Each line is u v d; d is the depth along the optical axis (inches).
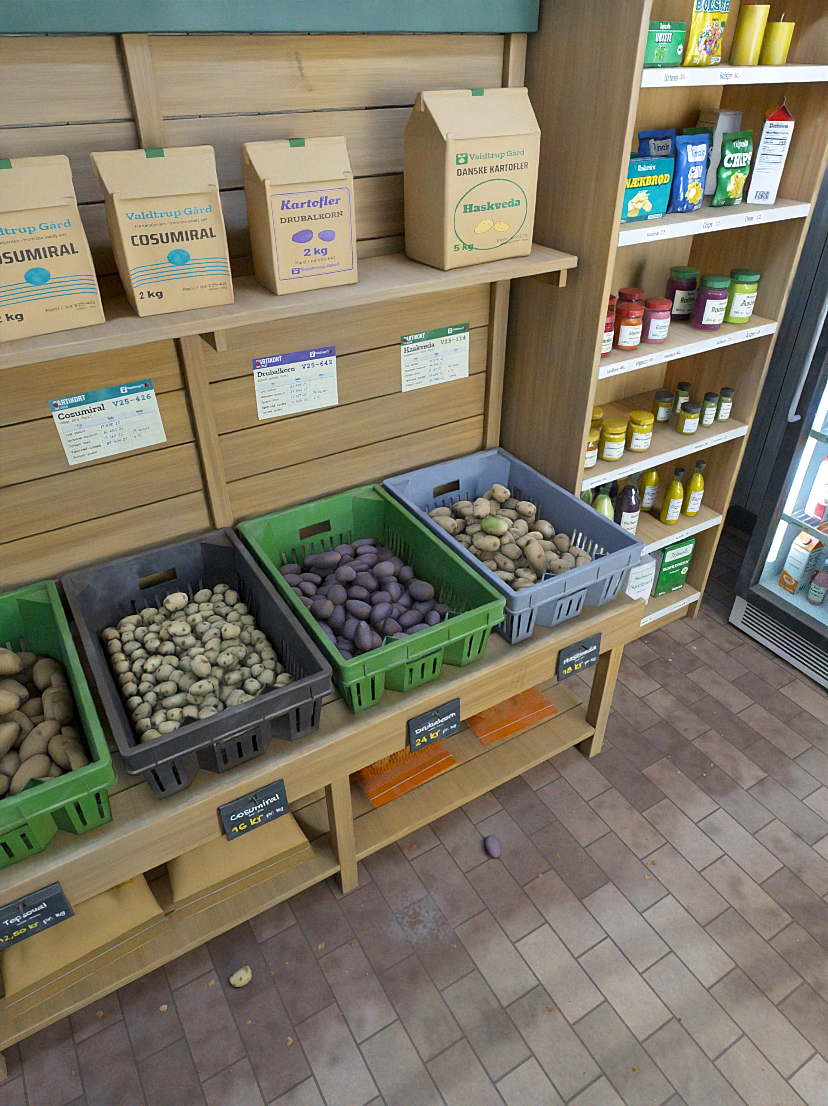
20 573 64.09
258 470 71.47
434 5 56.48
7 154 48.94
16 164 44.60
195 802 52.66
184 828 53.19
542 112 65.03
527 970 66.47
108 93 50.17
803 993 64.71
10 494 60.28
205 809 53.35
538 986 65.34
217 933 64.70
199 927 64.63
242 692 58.89
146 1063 60.41
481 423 83.64
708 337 76.87
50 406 58.43
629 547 67.96
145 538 68.75
